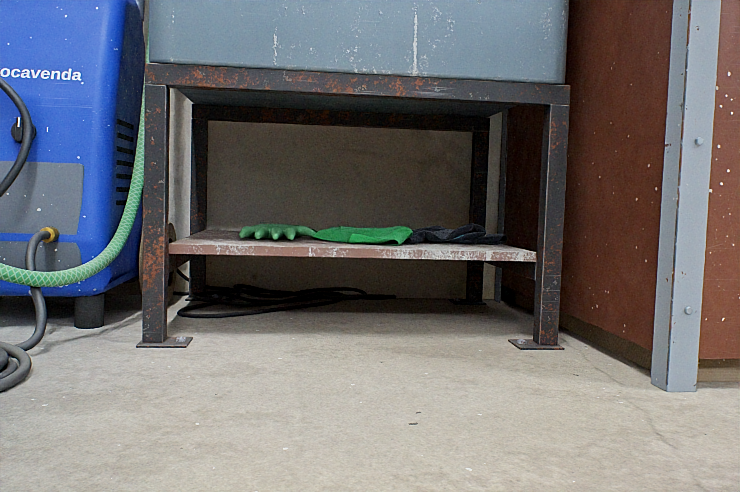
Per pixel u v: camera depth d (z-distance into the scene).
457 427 0.653
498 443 0.614
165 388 0.751
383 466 0.553
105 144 1.049
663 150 0.826
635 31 0.902
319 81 0.958
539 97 0.996
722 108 0.787
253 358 0.901
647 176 0.862
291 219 1.453
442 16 0.966
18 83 1.037
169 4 0.923
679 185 0.785
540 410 0.715
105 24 1.083
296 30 0.944
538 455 0.588
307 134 1.445
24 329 1.037
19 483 0.499
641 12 0.888
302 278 1.465
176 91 1.407
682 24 0.786
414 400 0.736
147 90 0.932
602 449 0.607
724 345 0.808
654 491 0.521
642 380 0.852
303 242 1.092
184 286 1.437
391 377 0.828
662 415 0.712
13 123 1.028
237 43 0.936
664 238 0.814
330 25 0.949
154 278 0.950
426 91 0.976
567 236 1.111
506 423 0.670
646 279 0.858
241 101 1.295
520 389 0.793
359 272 1.478
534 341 1.043
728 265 0.801
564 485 0.527
